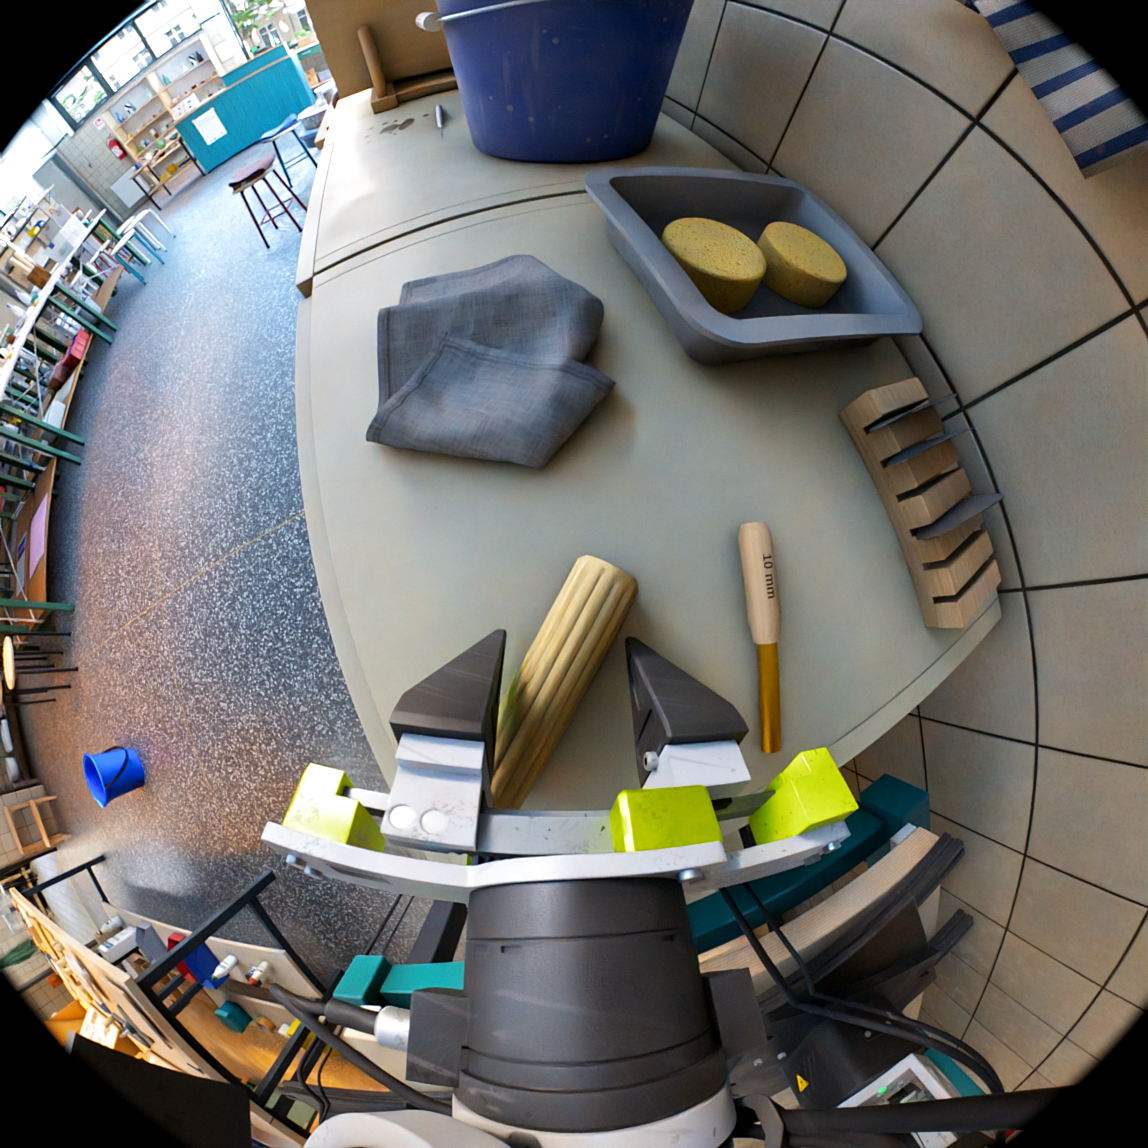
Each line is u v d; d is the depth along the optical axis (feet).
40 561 2.129
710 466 0.560
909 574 0.563
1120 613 0.258
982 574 0.475
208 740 2.901
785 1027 0.309
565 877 0.178
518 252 0.605
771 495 0.561
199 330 3.637
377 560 0.509
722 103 0.602
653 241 0.453
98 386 3.342
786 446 0.576
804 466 0.573
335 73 0.533
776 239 0.527
